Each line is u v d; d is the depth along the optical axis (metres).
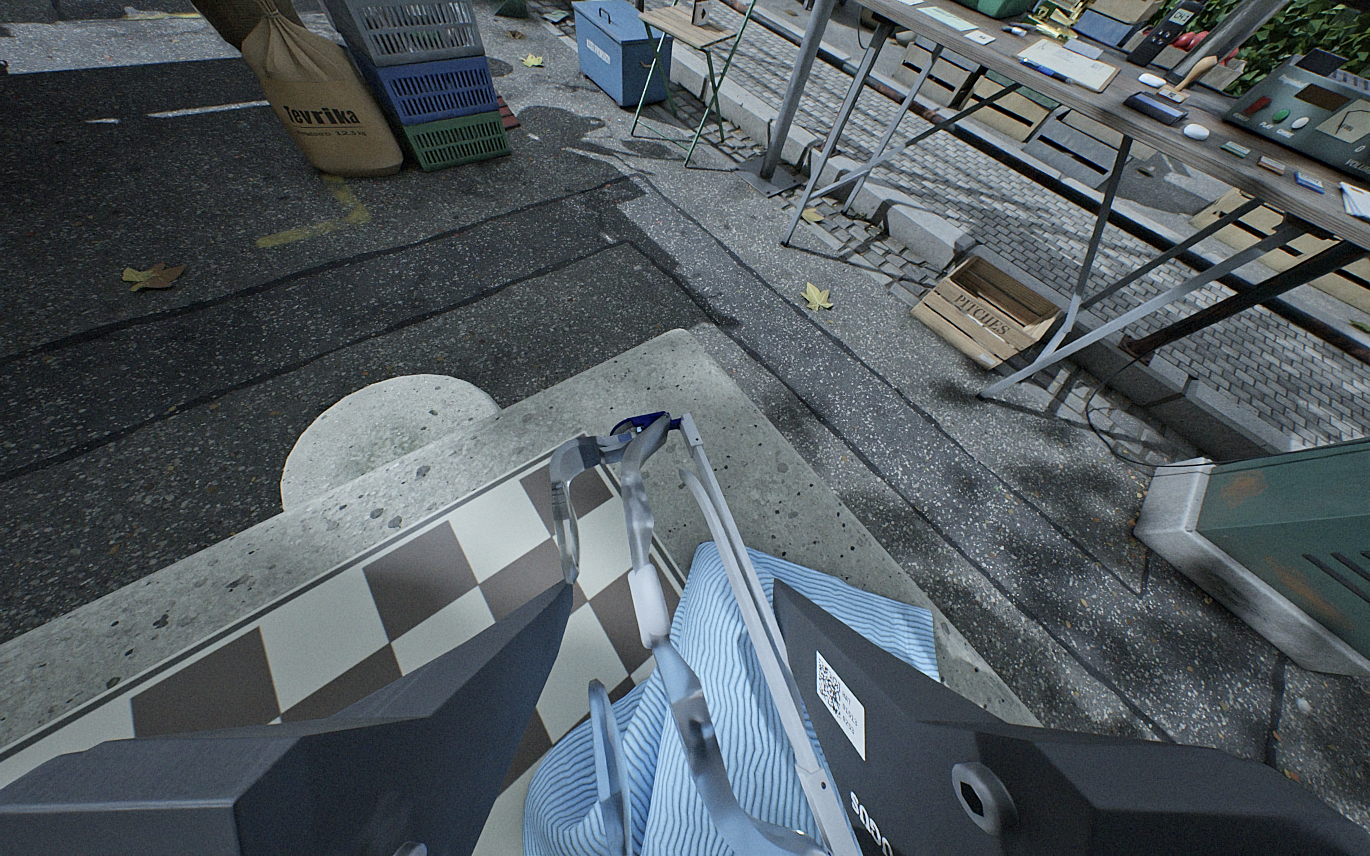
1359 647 0.961
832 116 2.110
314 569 0.212
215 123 1.468
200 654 0.189
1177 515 1.115
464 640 0.206
